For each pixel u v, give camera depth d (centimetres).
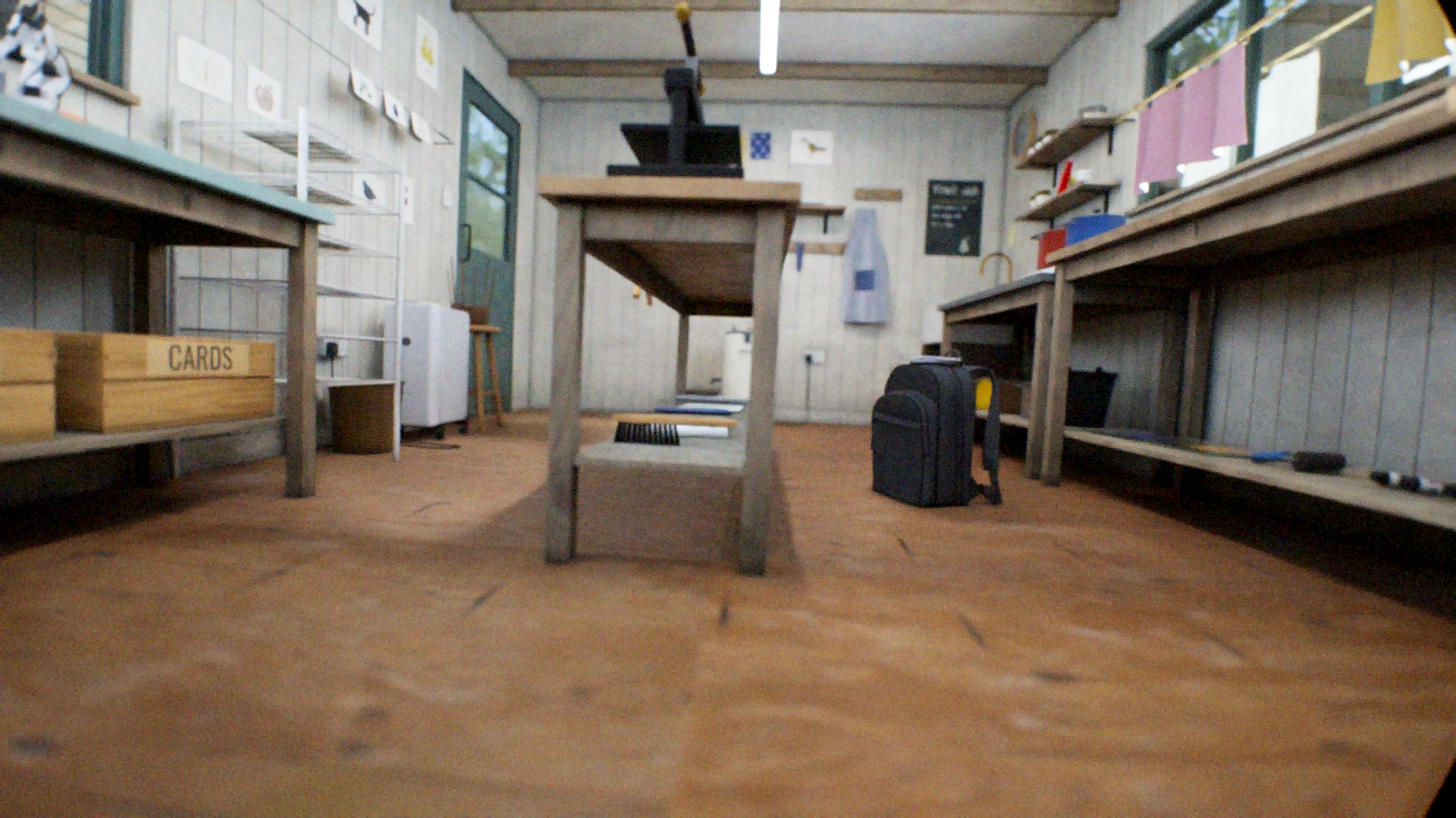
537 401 493.6
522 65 418.1
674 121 127.3
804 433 400.3
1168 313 252.2
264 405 165.3
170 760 60.6
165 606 95.9
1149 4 286.6
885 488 211.8
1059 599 118.4
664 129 131.4
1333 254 179.2
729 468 124.7
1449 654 96.4
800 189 117.7
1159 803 61.1
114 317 169.2
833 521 173.0
